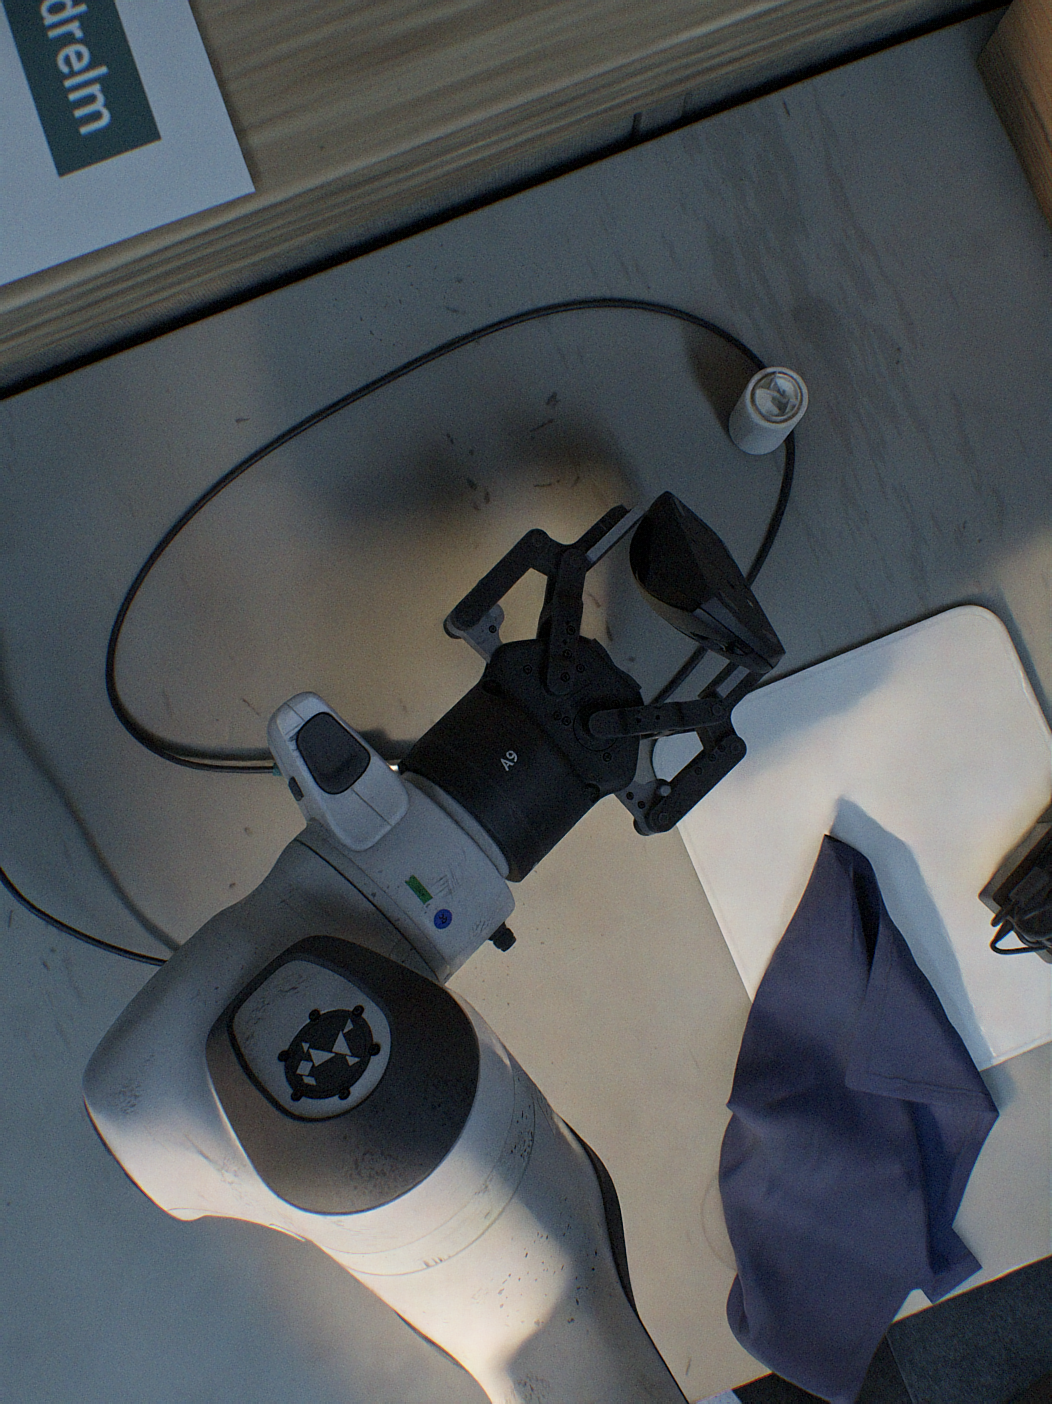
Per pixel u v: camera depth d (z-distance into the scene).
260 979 0.502
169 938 0.749
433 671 0.754
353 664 0.754
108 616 0.755
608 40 0.217
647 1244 0.744
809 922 0.727
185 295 0.759
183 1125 0.498
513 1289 0.504
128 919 0.749
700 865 0.747
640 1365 0.488
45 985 0.748
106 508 0.757
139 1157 0.503
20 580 0.755
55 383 0.759
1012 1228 0.746
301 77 0.217
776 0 0.218
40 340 0.231
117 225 0.214
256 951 0.529
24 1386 0.740
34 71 0.216
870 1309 0.742
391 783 0.554
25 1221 0.743
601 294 0.762
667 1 0.218
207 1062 0.501
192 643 0.754
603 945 0.750
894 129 0.766
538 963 0.749
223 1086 0.487
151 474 0.757
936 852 0.748
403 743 0.753
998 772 0.749
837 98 0.766
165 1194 0.508
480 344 0.761
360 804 0.550
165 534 0.756
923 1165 0.741
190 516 0.753
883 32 0.782
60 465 0.757
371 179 0.222
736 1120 0.741
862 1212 0.726
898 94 0.767
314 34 0.217
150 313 0.764
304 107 0.217
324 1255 0.743
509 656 0.603
